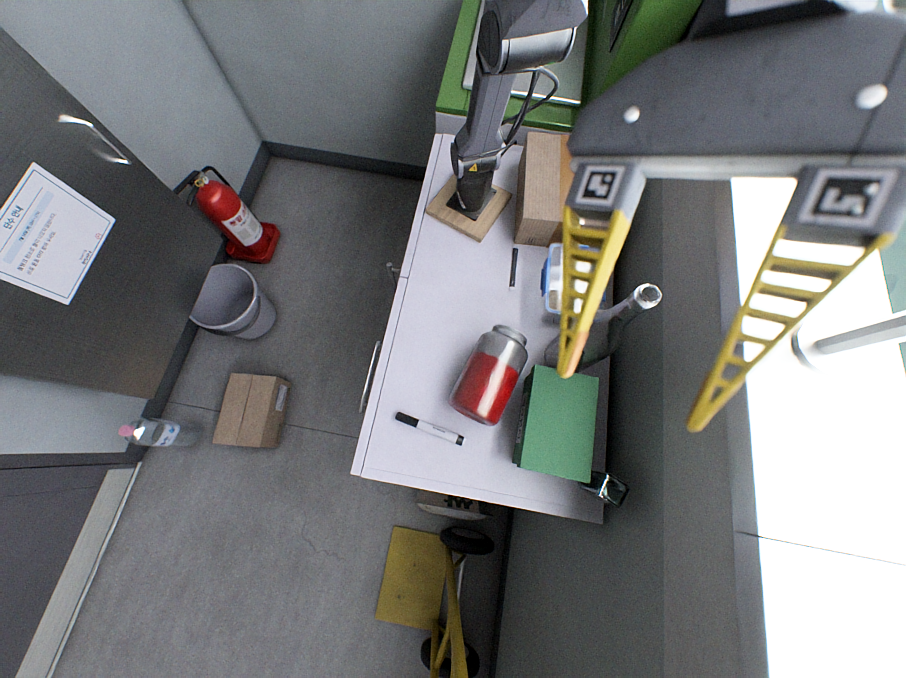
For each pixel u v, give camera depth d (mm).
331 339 1567
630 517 537
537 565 920
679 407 469
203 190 1318
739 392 364
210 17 1254
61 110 789
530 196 683
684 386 467
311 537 1330
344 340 1567
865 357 368
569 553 735
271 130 1699
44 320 829
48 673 1184
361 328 1586
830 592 303
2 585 1006
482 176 675
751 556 318
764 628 295
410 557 1309
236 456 1412
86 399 1142
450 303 709
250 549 1314
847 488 329
